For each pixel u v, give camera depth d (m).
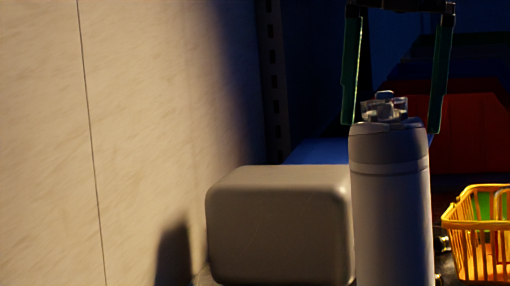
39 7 1.143
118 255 1.325
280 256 1.449
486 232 1.632
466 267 1.434
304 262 1.442
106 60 1.308
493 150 1.986
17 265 1.080
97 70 1.282
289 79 2.180
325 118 2.497
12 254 1.071
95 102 1.274
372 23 3.163
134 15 1.398
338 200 1.419
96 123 1.275
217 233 1.467
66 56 1.203
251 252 1.459
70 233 1.199
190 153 1.591
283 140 1.978
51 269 1.152
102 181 1.286
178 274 1.526
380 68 3.276
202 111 1.649
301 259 1.442
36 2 1.137
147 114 1.432
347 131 2.411
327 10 2.557
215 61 1.719
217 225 1.465
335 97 2.614
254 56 1.937
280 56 1.952
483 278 1.469
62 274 1.176
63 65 1.195
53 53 1.172
